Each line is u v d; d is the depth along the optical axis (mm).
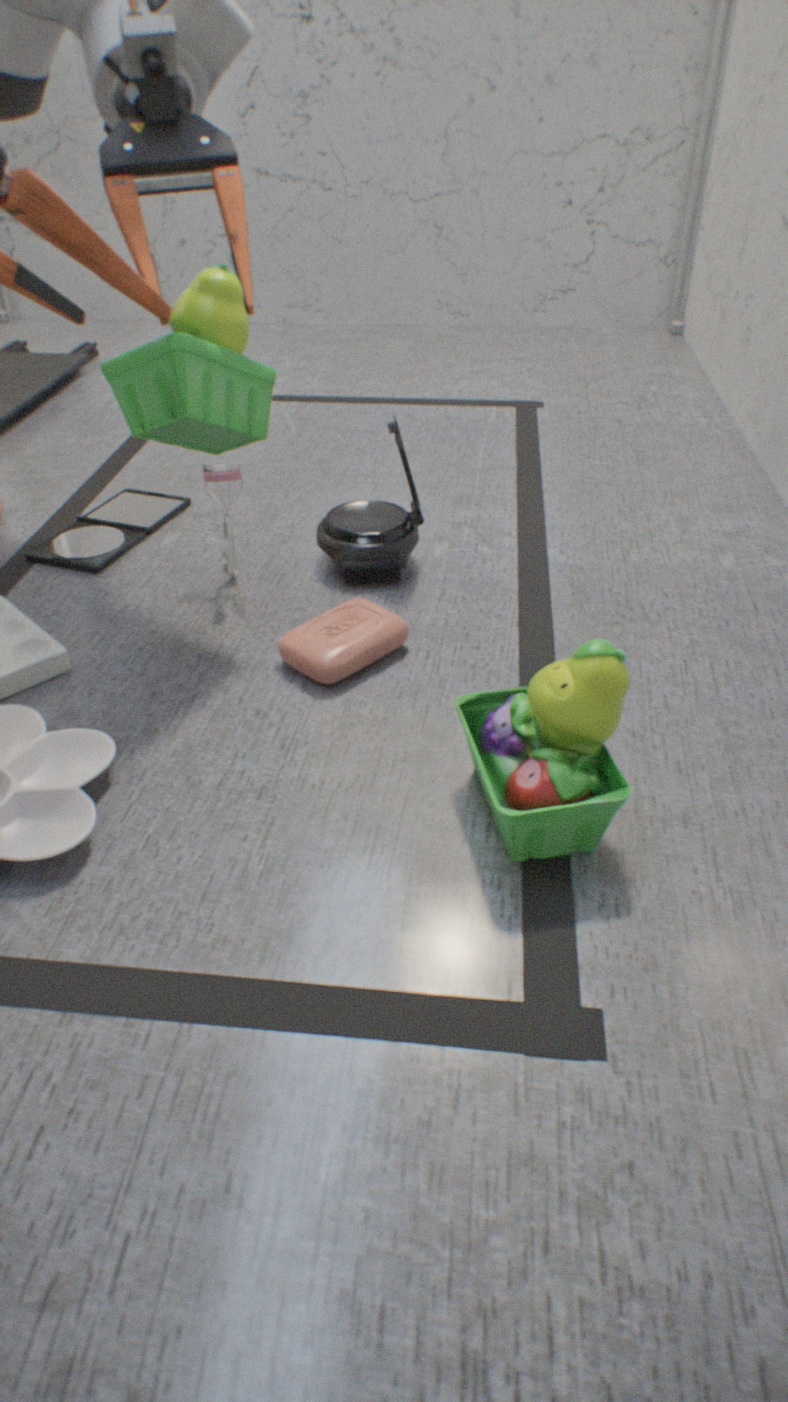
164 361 588
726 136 1249
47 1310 335
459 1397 312
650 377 1280
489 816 549
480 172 1399
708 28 1268
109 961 464
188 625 737
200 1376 318
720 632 719
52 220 463
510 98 1340
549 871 511
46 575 810
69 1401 312
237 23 663
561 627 728
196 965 461
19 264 553
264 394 660
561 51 1301
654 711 634
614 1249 350
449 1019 434
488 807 555
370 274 1502
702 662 684
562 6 1271
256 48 1338
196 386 598
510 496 943
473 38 1303
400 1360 321
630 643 707
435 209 1436
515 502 930
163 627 734
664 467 1004
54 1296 339
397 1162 378
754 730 615
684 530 872
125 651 705
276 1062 417
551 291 1487
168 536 873
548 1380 316
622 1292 338
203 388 605
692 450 1045
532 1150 382
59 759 588
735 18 1234
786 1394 312
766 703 641
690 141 1347
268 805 559
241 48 679
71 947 472
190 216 1480
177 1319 332
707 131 1325
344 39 1320
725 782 572
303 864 518
